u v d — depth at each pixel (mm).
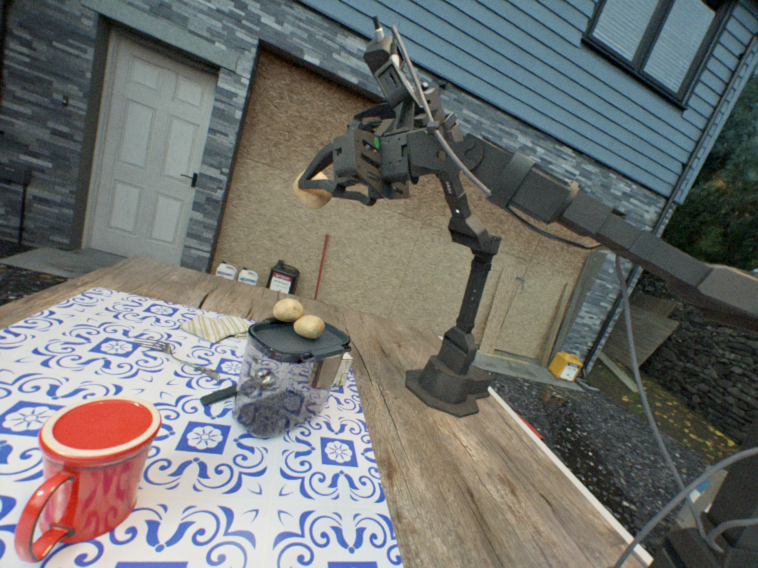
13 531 308
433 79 3420
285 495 440
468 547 460
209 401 549
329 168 3637
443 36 3299
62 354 550
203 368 616
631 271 4731
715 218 5494
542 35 3525
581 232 321
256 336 486
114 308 742
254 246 3692
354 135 320
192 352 681
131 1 2706
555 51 3614
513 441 778
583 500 651
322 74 3322
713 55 4075
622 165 4231
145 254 3498
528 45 3521
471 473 614
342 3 3032
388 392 800
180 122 3238
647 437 3664
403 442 634
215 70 3126
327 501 453
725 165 6357
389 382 851
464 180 4041
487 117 3669
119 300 783
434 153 333
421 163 342
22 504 331
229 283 1156
